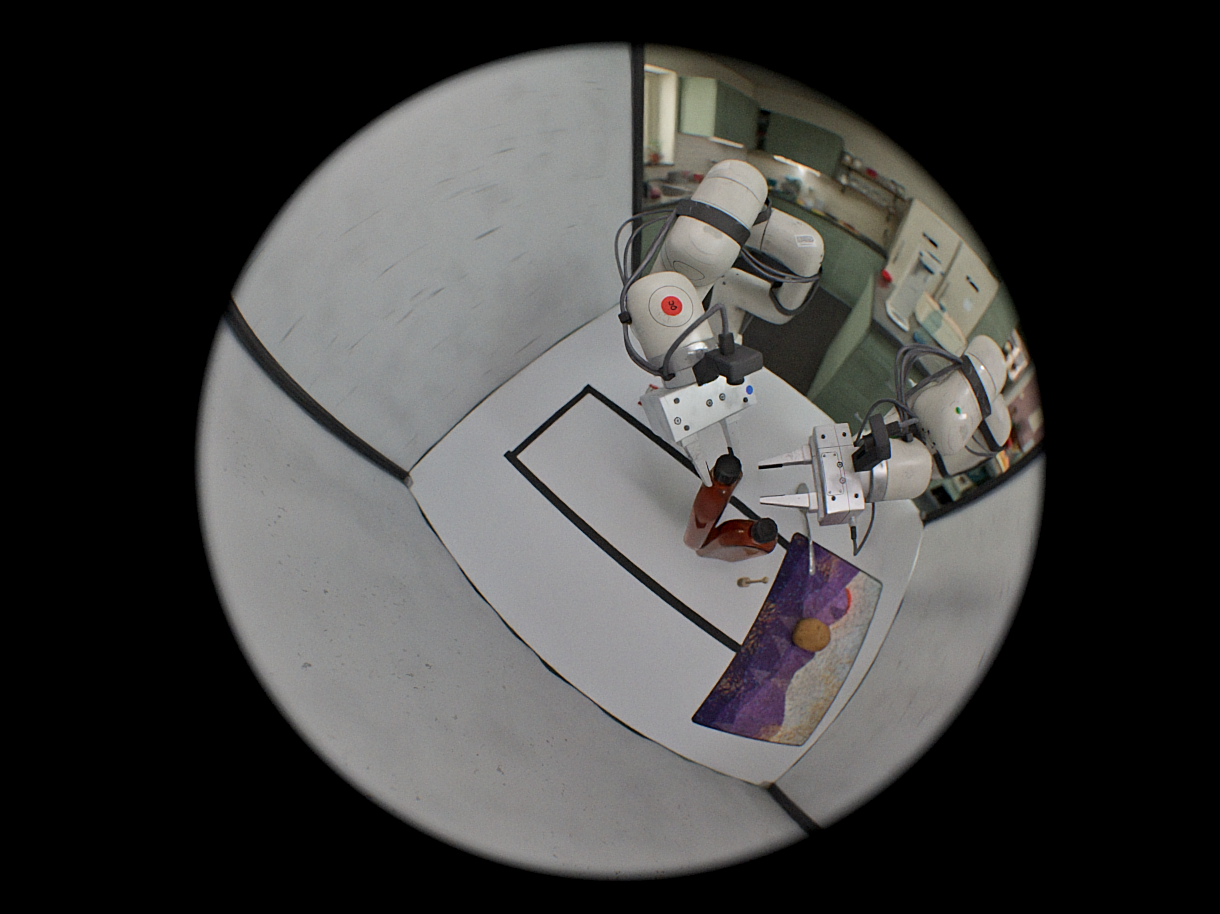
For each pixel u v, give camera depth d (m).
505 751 0.155
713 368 0.222
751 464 0.588
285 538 0.120
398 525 0.393
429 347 0.453
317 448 0.265
